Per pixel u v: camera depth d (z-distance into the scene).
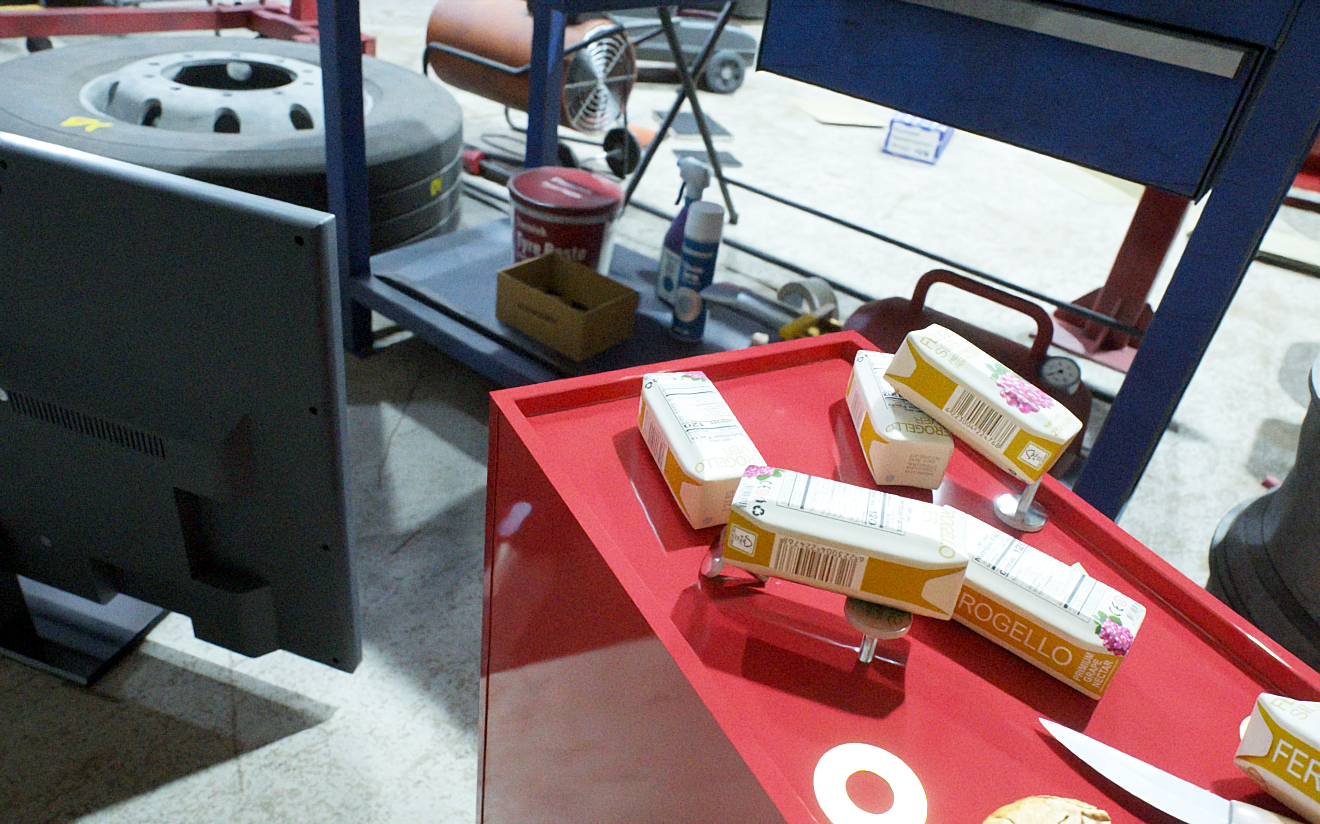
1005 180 3.323
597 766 0.487
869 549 0.384
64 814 0.925
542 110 1.886
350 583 0.977
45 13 2.836
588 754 0.496
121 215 0.803
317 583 0.973
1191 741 0.399
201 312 0.831
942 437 0.514
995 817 0.345
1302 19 0.709
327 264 0.778
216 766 0.992
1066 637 0.400
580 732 0.501
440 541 1.340
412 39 3.961
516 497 0.528
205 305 0.826
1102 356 2.141
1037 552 0.433
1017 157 3.621
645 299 1.741
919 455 0.515
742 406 0.586
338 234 1.630
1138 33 0.757
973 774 0.370
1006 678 0.417
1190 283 0.823
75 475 0.959
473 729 1.076
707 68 3.775
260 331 0.822
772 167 3.079
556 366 1.467
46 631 1.093
